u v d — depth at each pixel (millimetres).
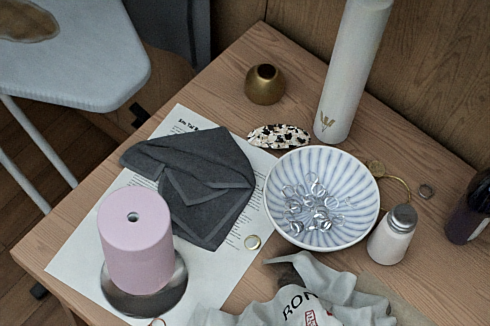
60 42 1100
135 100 1774
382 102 1159
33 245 1021
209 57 1313
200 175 1047
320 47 1153
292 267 1035
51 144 2034
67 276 1009
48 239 1026
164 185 1060
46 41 1099
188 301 1009
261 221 1054
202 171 1049
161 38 1385
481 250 1064
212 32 1323
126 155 1061
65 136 2045
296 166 1053
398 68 1070
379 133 1116
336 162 1054
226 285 1020
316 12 1092
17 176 1759
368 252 1042
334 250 995
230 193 1059
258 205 1062
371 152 1104
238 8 1213
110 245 827
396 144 1112
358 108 1128
